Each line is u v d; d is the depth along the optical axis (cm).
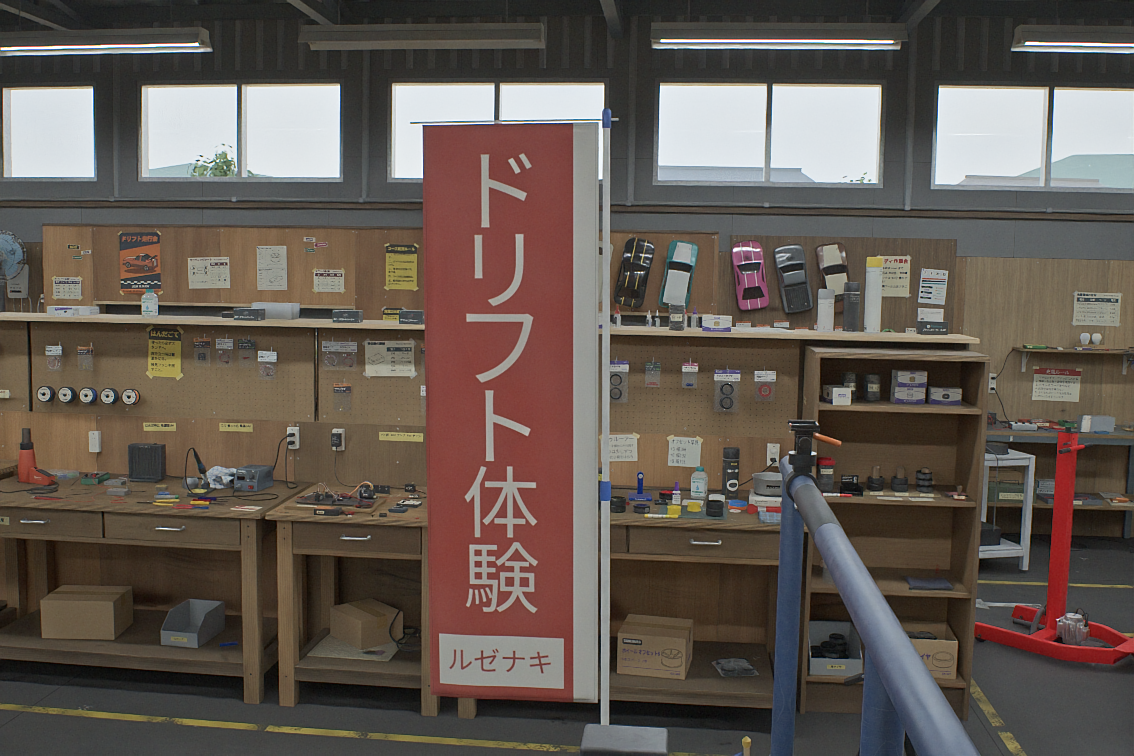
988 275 707.4
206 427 472.9
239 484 447.5
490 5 718.8
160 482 461.6
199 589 480.0
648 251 707.6
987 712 422.6
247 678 418.8
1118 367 703.8
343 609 448.3
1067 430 489.9
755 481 418.5
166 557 480.3
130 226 750.0
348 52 738.0
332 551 411.1
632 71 718.1
